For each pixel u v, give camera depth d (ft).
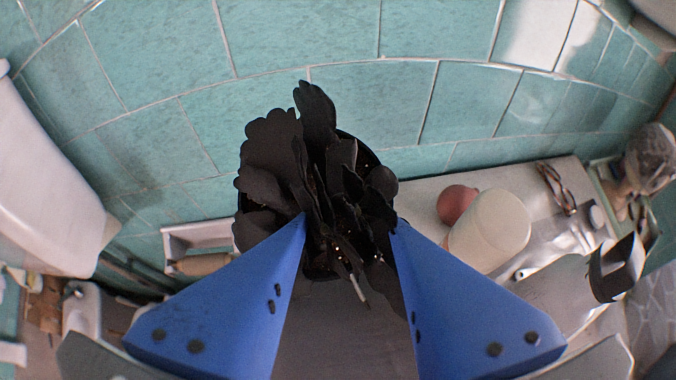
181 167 1.111
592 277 0.340
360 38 0.745
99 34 0.479
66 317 2.058
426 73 0.888
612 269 0.303
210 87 0.807
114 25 0.484
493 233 0.488
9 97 0.325
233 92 0.847
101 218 1.020
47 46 0.377
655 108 0.987
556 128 1.241
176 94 0.791
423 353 0.195
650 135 0.699
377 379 0.880
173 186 1.214
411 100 0.999
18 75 0.360
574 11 0.530
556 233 1.154
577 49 0.704
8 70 0.282
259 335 0.193
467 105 1.044
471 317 0.181
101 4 0.397
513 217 0.504
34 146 0.521
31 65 0.380
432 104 1.025
